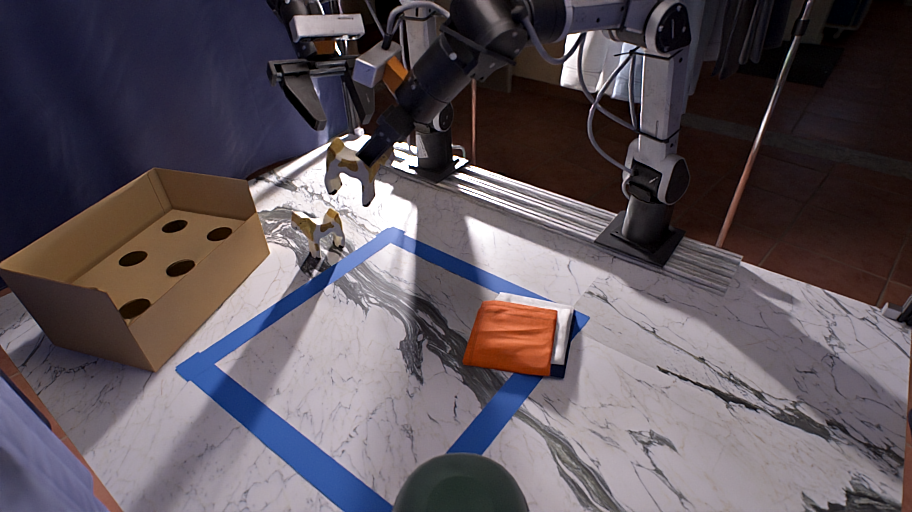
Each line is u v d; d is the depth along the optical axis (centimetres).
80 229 78.0
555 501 56.1
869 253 216.3
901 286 198.8
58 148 86.4
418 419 65.1
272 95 116.6
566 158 294.7
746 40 130.9
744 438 61.7
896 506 54.6
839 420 63.3
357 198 110.2
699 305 80.7
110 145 93.1
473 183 110.6
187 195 91.3
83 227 78.4
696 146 303.6
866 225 233.1
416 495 48.6
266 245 93.0
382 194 111.4
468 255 92.8
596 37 139.6
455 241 96.4
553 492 56.9
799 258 214.7
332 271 89.9
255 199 111.0
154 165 100.5
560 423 64.1
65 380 71.5
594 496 56.5
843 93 369.5
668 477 58.0
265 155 122.3
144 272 79.5
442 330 77.7
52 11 79.2
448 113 107.6
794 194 256.7
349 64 67.9
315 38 62.0
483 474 50.0
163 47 93.6
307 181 117.0
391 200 109.2
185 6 94.4
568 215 99.1
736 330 76.2
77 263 78.4
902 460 58.8
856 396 66.1
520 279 87.0
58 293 66.1
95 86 87.3
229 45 105.3
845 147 298.7
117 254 83.5
